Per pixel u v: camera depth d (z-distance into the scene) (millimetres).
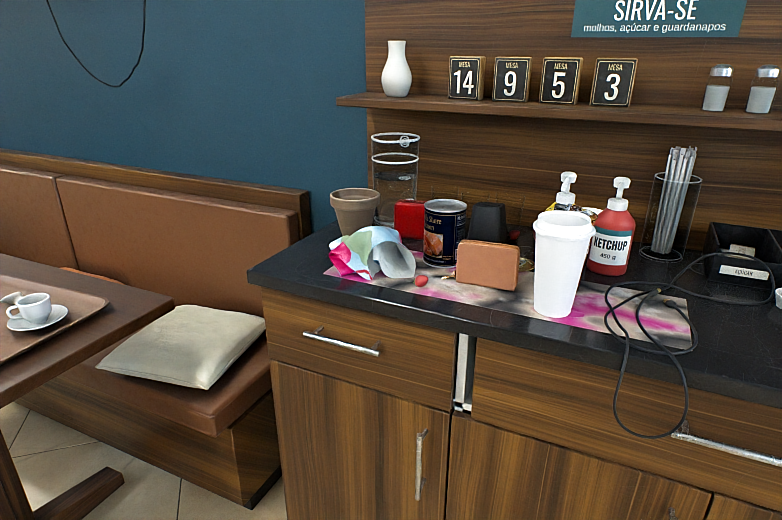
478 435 940
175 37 1530
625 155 1102
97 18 1636
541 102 1055
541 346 790
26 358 1025
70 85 1805
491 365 872
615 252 963
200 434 1452
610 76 983
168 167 1742
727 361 723
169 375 1371
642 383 767
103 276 1889
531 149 1182
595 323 819
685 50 989
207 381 1344
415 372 950
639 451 810
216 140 1607
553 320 828
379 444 1062
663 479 811
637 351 746
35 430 1900
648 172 1094
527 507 952
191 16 1478
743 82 969
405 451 1037
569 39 1068
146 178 1734
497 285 924
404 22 1202
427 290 927
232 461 1432
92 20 1649
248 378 1449
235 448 1411
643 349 745
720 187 1047
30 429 1905
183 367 1365
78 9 1657
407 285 946
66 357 1032
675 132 1046
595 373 794
